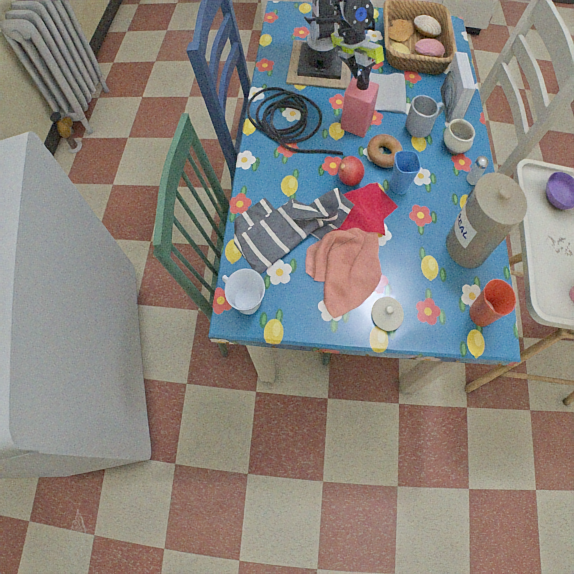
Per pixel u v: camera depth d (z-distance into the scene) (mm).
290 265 955
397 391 1600
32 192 973
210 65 1145
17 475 1104
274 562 1378
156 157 2044
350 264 915
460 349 876
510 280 935
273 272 949
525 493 1439
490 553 1367
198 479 1487
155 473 1494
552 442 1505
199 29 1014
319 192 1029
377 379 1619
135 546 1395
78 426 994
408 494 1456
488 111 2150
